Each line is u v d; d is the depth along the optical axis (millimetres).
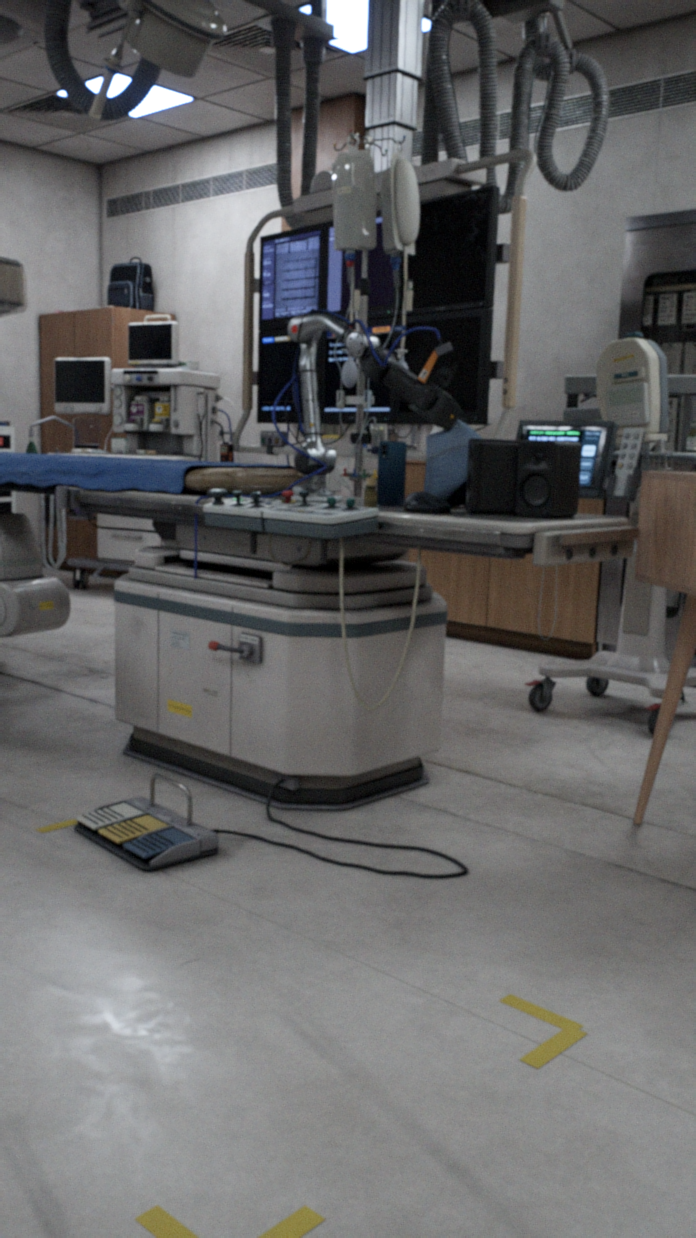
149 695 3216
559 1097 1642
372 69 3908
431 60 3929
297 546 2937
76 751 3369
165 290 7585
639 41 5077
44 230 7696
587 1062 1739
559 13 4271
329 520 2473
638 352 3564
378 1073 1691
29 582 4231
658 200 5092
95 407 6892
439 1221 1372
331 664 2802
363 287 3295
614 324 5307
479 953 2103
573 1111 1609
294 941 2130
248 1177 1443
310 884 2407
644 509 2732
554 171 4384
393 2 3815
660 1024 1861
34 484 3655
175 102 6408
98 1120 1554
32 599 4178
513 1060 1738
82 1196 1397
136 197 7696
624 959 2096
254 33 5350
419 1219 1374
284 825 2769
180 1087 1639
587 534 2441
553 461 2508
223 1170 1455
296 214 4785
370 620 2822
